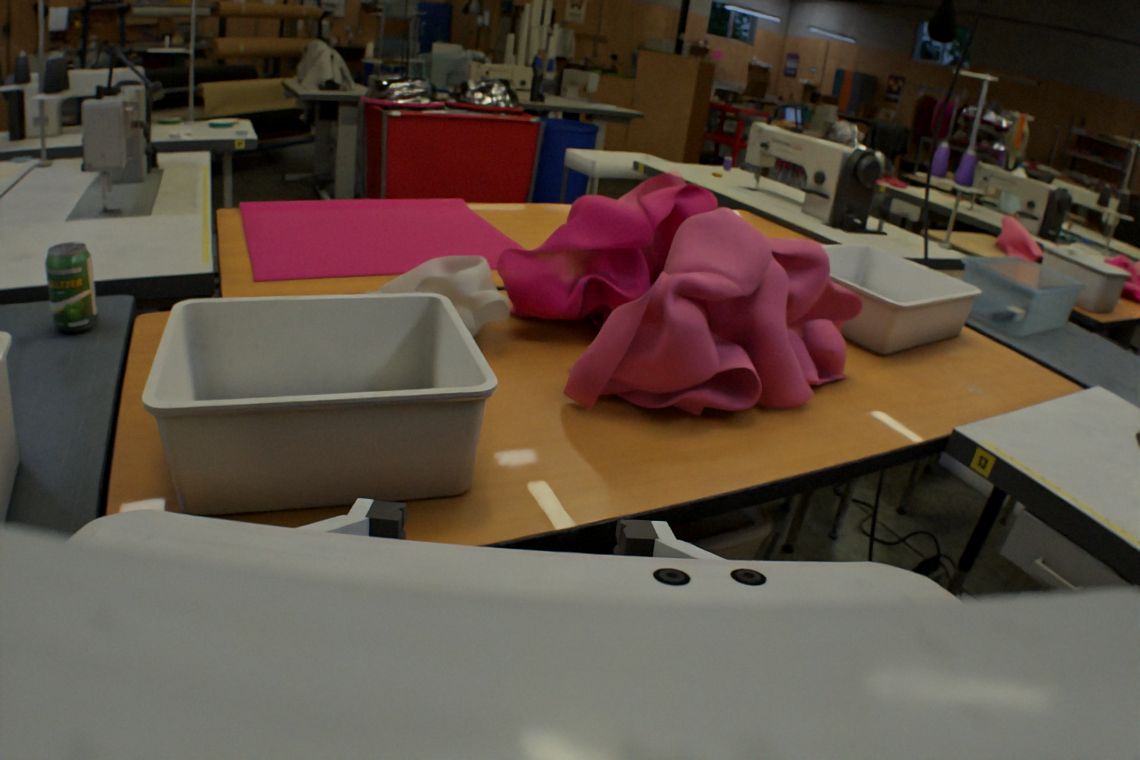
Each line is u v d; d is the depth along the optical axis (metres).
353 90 4.354
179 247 1.156
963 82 12.477
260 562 0.136
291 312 0.741
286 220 1.439
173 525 0.145
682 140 6.412
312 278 1.144
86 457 0.618
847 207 2.037
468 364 0.678
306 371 0.771
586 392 0.838
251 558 0.137
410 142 3.577
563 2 13.811
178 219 1.311
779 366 0.891
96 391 0.730
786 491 0.778
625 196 5.999
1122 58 9.490
